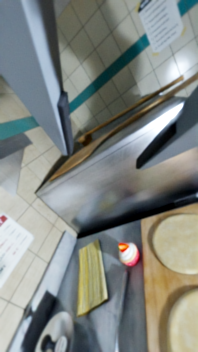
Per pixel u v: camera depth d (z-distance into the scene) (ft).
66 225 2.450
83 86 3.931
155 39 3.191
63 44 3.505
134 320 1.107
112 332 1.131
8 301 1.423
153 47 3.270
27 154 2.400
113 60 3.519
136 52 3.369
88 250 1.990
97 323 1.244
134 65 3.507
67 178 1.839
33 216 2.020
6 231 1.652
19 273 1.594
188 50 3.209
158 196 1.762
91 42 3.406
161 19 3.010
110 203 1.960
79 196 1.982
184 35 3.092
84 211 2.137
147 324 1.000
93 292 1.462
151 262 1.316
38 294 1.589
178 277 1.104
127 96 3.891
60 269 1.932
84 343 1.124
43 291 1.644
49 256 1.966
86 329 1.259
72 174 1.791
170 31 3.085
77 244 2.299
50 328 1.199
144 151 0.216
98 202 1.986
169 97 1.646
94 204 2.021
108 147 1.548
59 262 1.963
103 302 1.344
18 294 1.507
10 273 1.526
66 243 2.194
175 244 1.299
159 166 1.540
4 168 1.631
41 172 2.488
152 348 0.898
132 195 1.820
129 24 3.135
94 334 1.194
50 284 1.741
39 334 1.446
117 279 1.446
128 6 2.993
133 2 2.952
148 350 0.902
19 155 1.496
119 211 2.017
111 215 2.089
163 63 3.400
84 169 1.717
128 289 1.309
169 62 3.372
